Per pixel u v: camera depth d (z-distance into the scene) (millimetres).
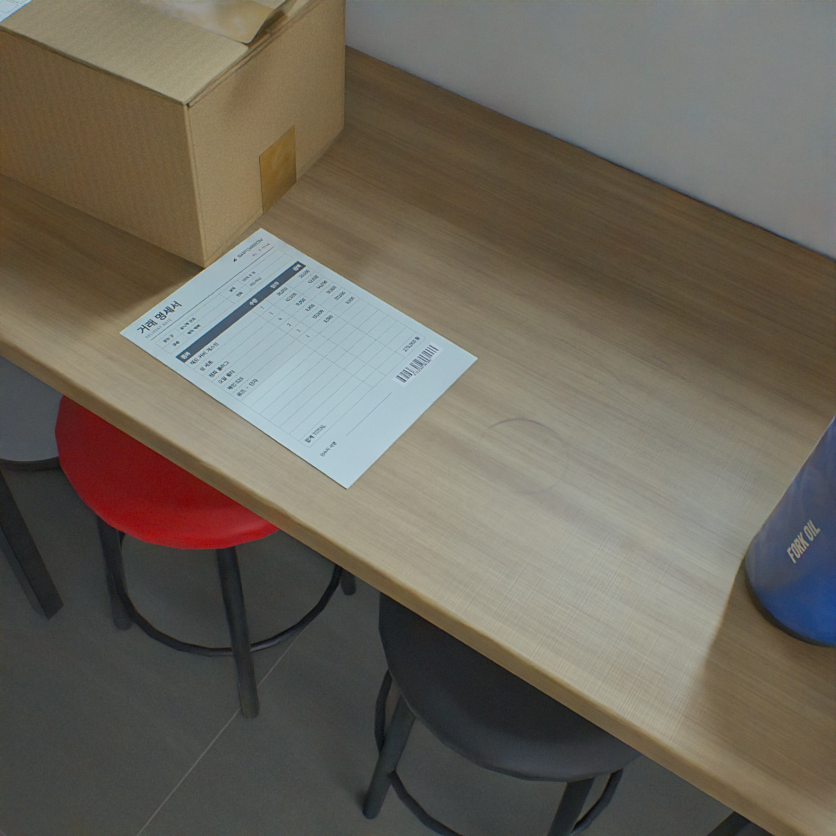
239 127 716
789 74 744
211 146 694
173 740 1281
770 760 562
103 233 778
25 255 757
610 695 579
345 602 1416
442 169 854
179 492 964
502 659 601
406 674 877
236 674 1227
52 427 1445
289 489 648
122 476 971
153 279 752
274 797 1247
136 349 710
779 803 548
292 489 648
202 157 690
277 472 655
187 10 705
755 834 627
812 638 596
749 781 554
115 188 746
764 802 548
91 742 1272
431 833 1235
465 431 687
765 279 800
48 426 1439
